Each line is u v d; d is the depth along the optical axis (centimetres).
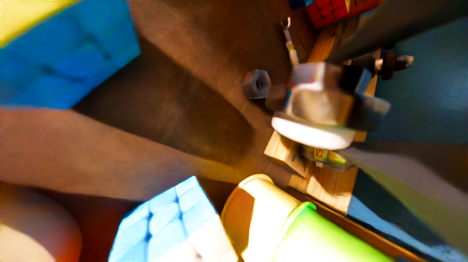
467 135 18.0
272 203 11.5
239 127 13.5
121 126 7.3
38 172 5.4
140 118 7.9
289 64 18.1
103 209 7.2
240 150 14.0
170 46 8.4
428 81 25.8
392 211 20.5
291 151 14.4
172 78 8.8
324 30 22.9
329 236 8.1
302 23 19.1
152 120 8.3
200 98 10.3
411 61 13.0
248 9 12.1
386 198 21.9
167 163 9.3
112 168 7.3
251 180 15.3
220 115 11.7
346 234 8.4
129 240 5.9
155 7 7.5
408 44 33.1
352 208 24.6
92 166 6.7
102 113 6.7
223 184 13.1
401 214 19.6
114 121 7.1
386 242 12.3
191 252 5.7
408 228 18.2
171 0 7.9
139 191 8.4
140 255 5.1
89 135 6.5
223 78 11.4
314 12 19.2
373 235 13.2
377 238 12.9
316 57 20.0
